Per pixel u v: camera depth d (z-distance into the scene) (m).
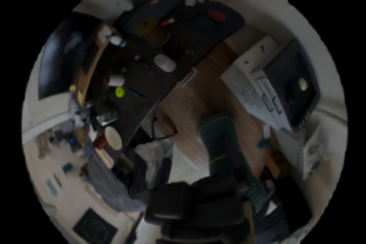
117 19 0.267
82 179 1.810
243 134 1.137
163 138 1.226
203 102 1.122
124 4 0.176
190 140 1.300
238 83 0.611
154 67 0.385
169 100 1.176
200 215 0.064
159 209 0.067
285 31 0.149
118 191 1.268
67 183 1.220
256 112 0.702
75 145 2.023
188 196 0.075
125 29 0.301
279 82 0.266
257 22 0.267
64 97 0.382
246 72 0.409
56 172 1.012
